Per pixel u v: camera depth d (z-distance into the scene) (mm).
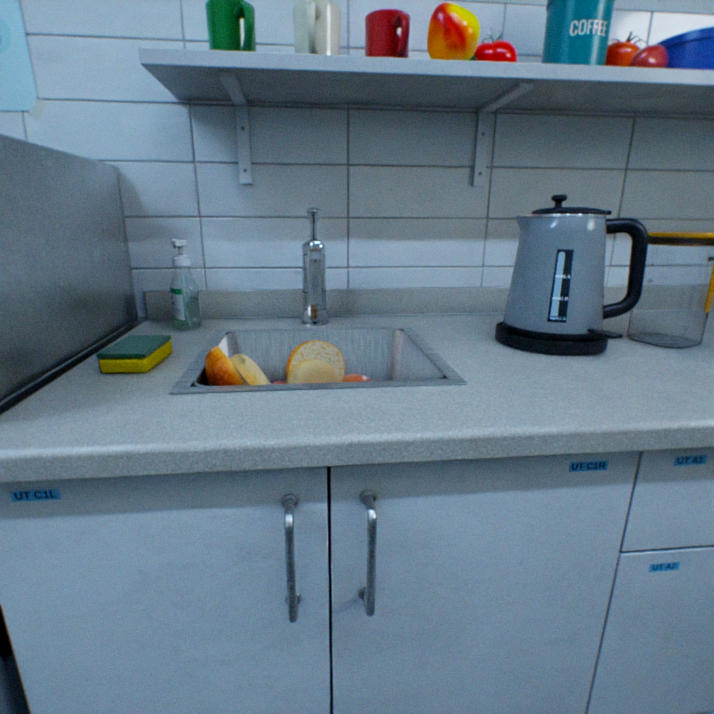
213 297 964
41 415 494
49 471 426
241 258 965
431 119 925
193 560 493
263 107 888
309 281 840
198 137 891
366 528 504
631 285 755
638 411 511
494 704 606
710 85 761
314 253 726
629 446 485
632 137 977
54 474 427
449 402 534
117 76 848
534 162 970
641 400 543
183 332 857
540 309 726
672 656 615
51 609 493
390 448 456
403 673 573
